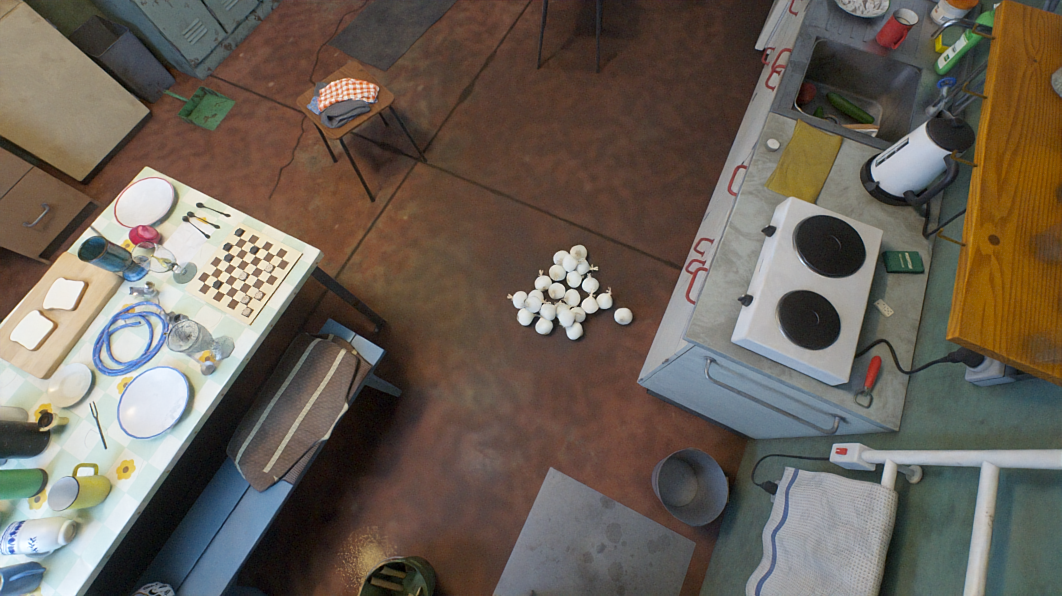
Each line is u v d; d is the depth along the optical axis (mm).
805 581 981
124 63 2379
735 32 2687
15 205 1999
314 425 1467
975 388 886
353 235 2243
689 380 1457
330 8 2862
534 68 2620
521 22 2765
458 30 2754
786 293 1085
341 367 1524
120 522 1106
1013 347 633
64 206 2175
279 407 1457
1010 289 665
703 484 1730
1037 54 836
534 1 2832
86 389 1215
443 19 2794
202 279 1339
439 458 1847
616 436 1860
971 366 853
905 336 1116
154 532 1769
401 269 2167
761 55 2614
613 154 2380
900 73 1480
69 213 2207
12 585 997
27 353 1253
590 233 2211
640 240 2189
